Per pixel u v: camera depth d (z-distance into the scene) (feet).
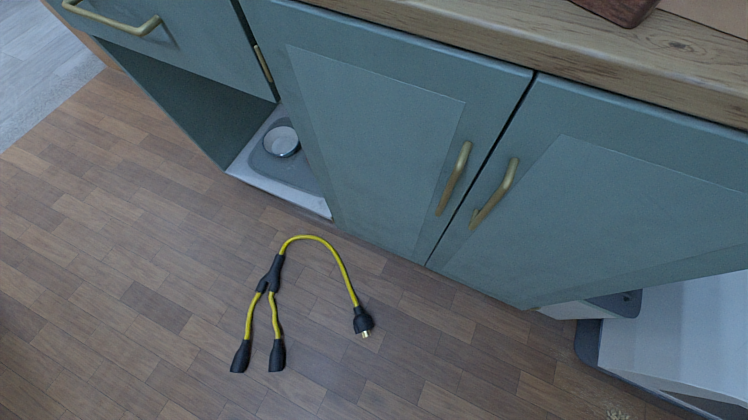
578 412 2.544
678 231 0.993
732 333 1.658
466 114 0.957
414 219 1.907
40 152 3.744
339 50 0.957
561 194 1.088
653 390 2.165
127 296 2.980
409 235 2.220
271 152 3.261
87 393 2.624
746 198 0.784
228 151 3.183
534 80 0.774
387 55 0.892
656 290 2.087
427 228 1.948
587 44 0.668
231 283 3.029
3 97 4.150
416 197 1.623
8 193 3.494
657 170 0.828
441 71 0.858
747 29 0.654
